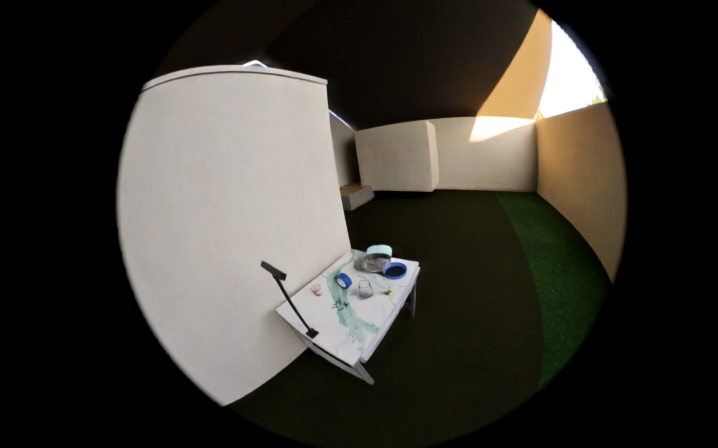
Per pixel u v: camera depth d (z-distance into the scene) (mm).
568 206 1988
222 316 544
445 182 6149
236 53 1765
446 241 2798
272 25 1587
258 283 852
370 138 5526
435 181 5494
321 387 674
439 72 3507
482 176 5309
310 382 710
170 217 364
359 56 3370
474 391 407
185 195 459
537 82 2049
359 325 749
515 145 4236
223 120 609
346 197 5086
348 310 865
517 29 908
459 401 367
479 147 5048
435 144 5642
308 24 2093
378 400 562
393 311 829
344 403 525
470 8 1083
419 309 1543
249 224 840
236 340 558
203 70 335
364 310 858
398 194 6322
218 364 297
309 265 1268
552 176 2869
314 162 1297
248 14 719
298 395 528
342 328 731
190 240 476
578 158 1388
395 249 2844
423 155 4832
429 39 2447
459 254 2354
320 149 1342
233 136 695
